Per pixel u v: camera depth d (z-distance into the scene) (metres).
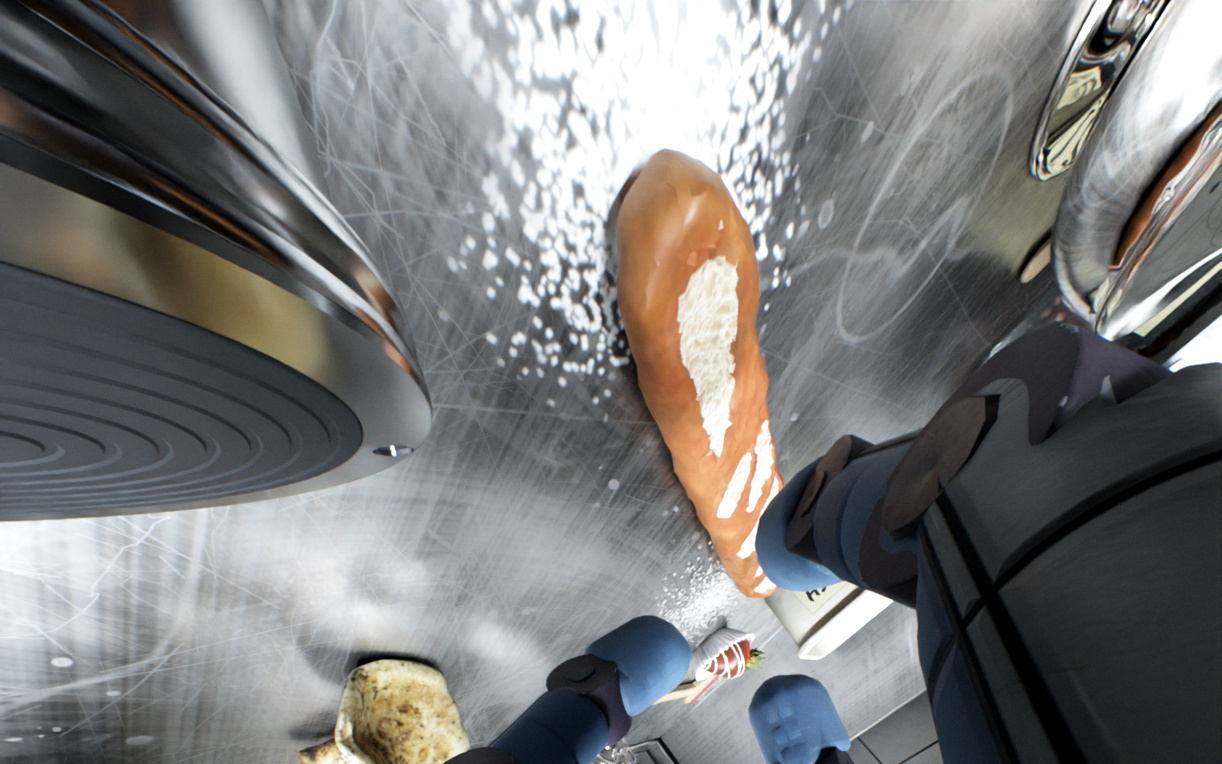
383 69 0.067
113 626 0.107
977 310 0.212
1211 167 0.109
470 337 0.102
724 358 0.120
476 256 0.091
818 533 0.055
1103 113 0.126
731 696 0.530
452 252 0.088
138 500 0.062
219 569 0.111
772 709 0.101
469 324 0.100
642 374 0.122
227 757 0.164
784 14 0.088
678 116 0.091
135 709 0.128
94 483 0.052
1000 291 0.210
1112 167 0.124
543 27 0.073
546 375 0.119
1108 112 0.124
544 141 0.083
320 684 0.162
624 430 0.148
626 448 0.155
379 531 0.127
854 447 0.054
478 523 0.145
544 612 0.206
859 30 0.098
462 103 0.074
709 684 0.472
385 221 0.080
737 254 0.098
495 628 0.195
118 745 0.134
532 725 0.078
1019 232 0.184
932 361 0.226
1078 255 0.142
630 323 0.104
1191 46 0.106
